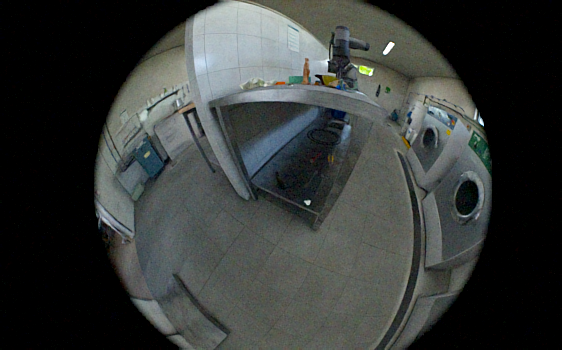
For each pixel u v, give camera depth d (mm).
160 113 977
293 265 669
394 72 2036
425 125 874
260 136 823
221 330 206
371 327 230
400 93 2687
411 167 1339
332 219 887
